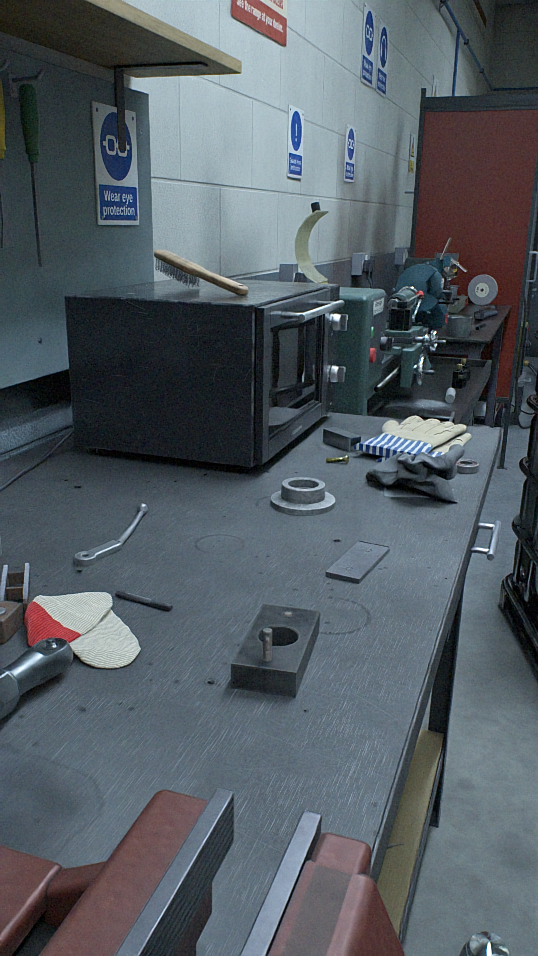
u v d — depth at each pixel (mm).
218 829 315
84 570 883
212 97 1870
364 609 807
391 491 1154
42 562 901
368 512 1075
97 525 1011
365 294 1646
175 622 773
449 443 1393
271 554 934
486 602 2802
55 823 515
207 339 1162
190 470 1238
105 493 1128
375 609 807
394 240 4124
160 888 281
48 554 922
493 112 3819
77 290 1377
